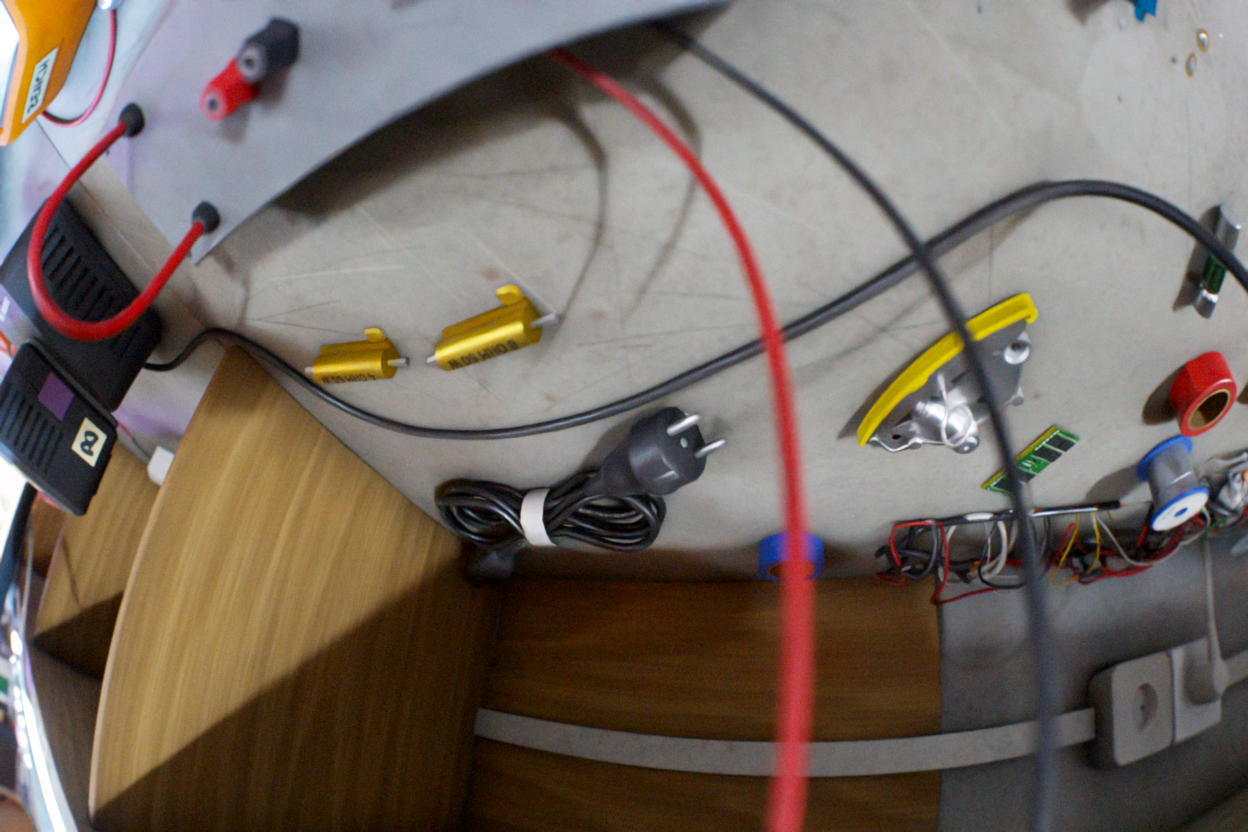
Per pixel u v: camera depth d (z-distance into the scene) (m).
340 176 0.150
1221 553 0.232
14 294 0.104
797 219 0.149
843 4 0.086
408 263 0.186
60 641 0.300
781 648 0.401
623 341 0.213
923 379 0.185
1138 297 0.120
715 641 0.423
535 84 0.121
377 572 0.349
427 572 0.405
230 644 0.222
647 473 0.239
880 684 0.355
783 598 0.421
